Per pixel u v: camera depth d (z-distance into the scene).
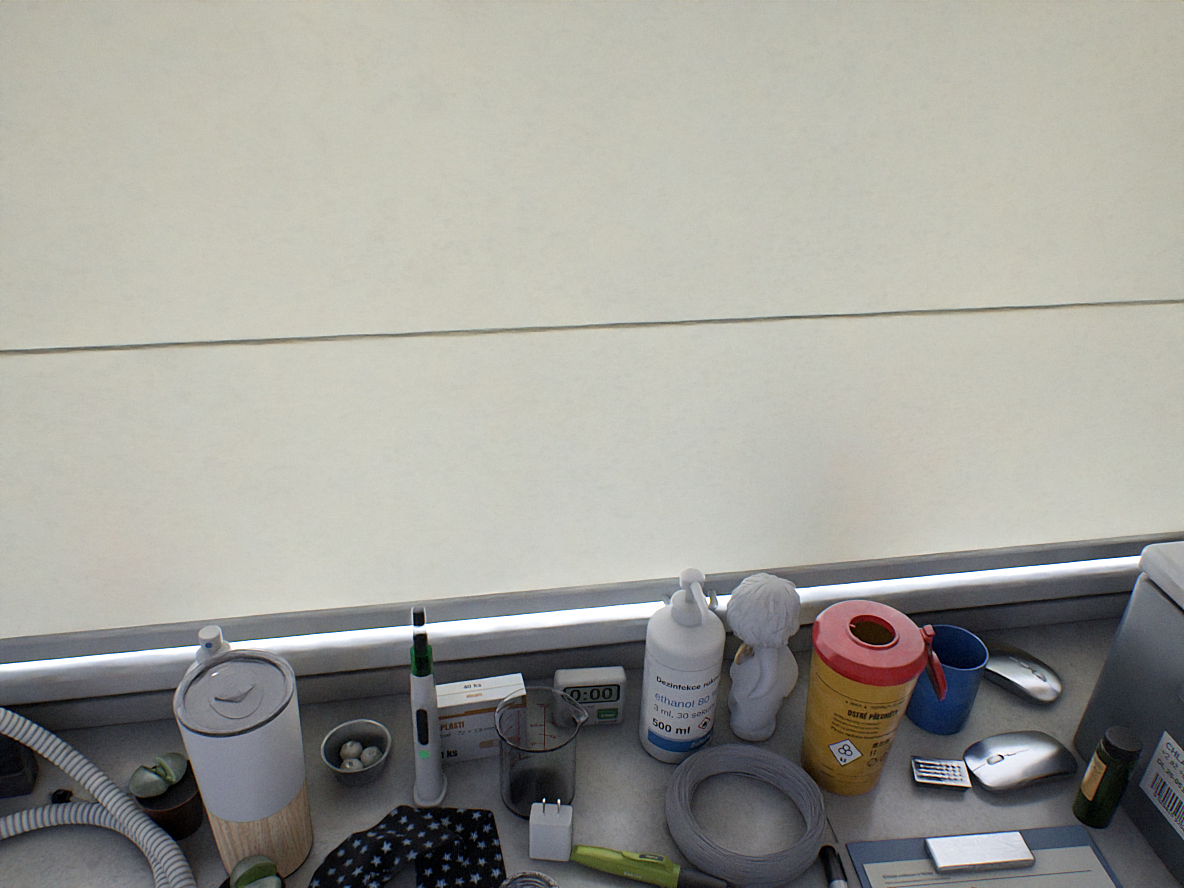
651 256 0.800
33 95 0.658
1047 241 0.862
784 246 0.817
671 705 0.891
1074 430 0.978
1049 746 0.942
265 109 0.689
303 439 0.825
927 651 0.843
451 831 0.833
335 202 0.731
